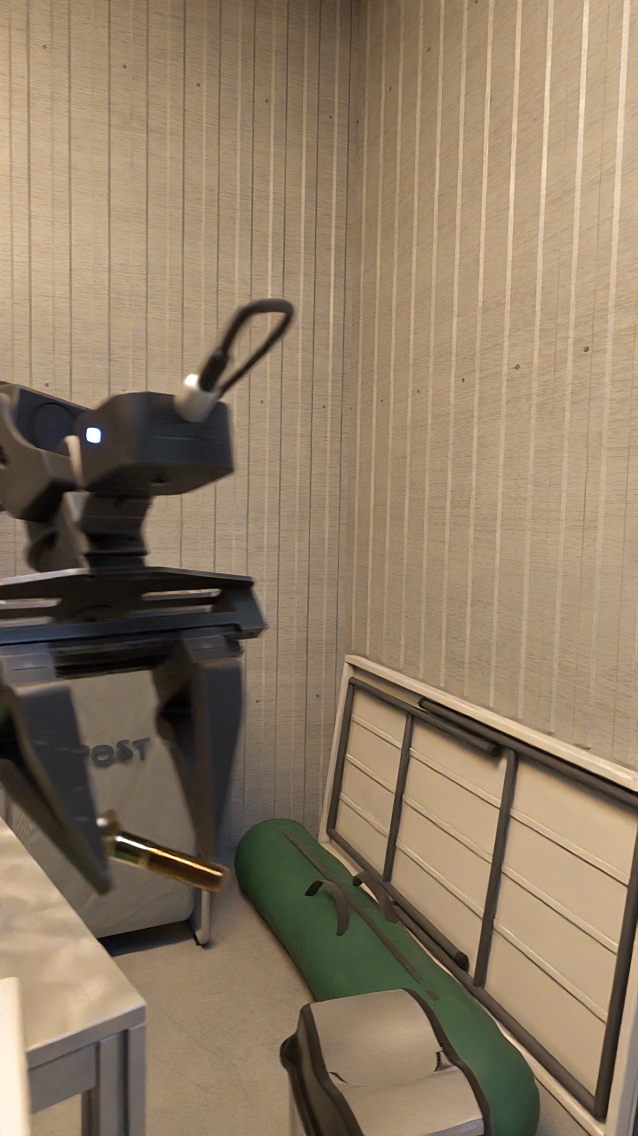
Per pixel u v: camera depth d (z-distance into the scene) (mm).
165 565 2167
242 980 1674
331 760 2303
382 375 2160
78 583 301
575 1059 1357
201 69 2097
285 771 2371
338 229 2289
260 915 1941
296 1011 1575
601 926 1341
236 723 315
